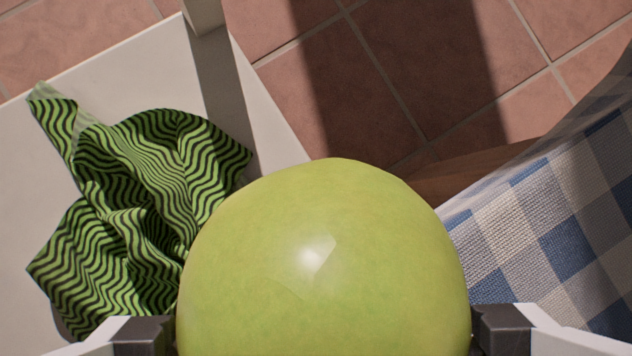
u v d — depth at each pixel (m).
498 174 0.355
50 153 0.545
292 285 0.098
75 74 0.552
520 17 1.102
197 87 0.566
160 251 0.540
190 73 0.566
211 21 0.548
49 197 0.543
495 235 0.279
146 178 0.500
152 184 0.502
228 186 0.548
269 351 0.097
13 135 0.542
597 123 0.285
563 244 0.287
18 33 0.987
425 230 0.113
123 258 0.538
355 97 1.052
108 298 0.531
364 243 0.103
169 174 0.538
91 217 0.545
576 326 0.288
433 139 1.067
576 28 1.113
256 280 0.101
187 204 0.537
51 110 0.539
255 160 0.568
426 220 0.117
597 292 0.290
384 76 1.063
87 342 0.109
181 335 0.111
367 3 1.065
